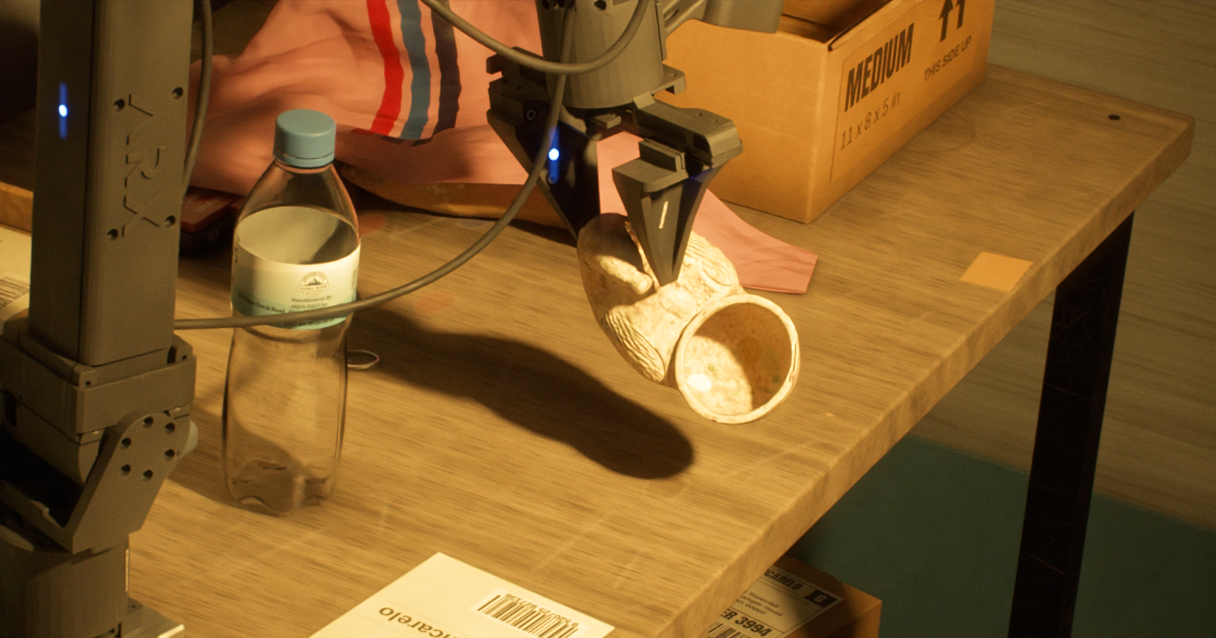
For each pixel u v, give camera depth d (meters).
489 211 2.025
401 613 1.650
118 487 1.534
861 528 3.159
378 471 1.771
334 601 1.659
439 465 1.781
